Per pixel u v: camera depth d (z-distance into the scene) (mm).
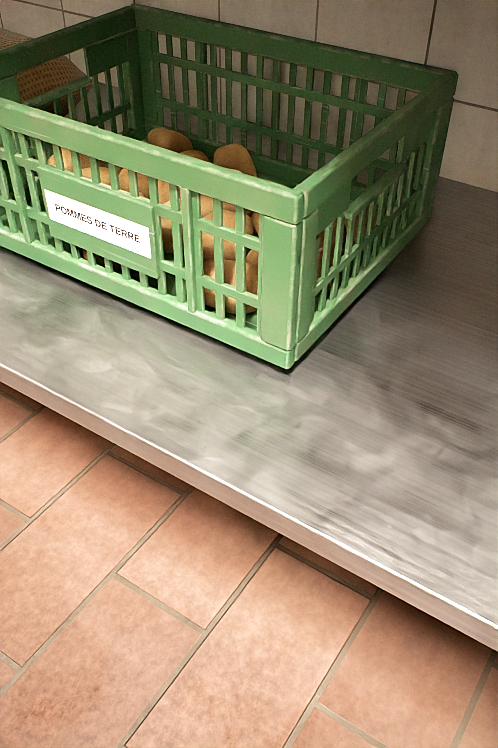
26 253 720
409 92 890
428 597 462
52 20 1151
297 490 520
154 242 606
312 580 716
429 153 708
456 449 551
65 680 638
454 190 864
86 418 586
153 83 884
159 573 720
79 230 652
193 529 760
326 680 640
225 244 686
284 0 915
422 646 665
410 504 511
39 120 599
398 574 470
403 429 567
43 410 891
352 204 603
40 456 835
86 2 1093
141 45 860
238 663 651
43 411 890
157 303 647
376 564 476
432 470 535
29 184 663
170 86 874
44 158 632
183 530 759
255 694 630
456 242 776
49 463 827
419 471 534
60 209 651
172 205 574
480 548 484
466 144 887
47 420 878
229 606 694
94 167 601
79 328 659
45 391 600
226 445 552
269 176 858
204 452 547
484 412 581
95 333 653
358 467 537
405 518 502
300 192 501
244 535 755
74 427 870
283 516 505
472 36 814
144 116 920
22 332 654
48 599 698
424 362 627
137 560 731
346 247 626
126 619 683
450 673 646
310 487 522
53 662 651
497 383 608
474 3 794
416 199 733
